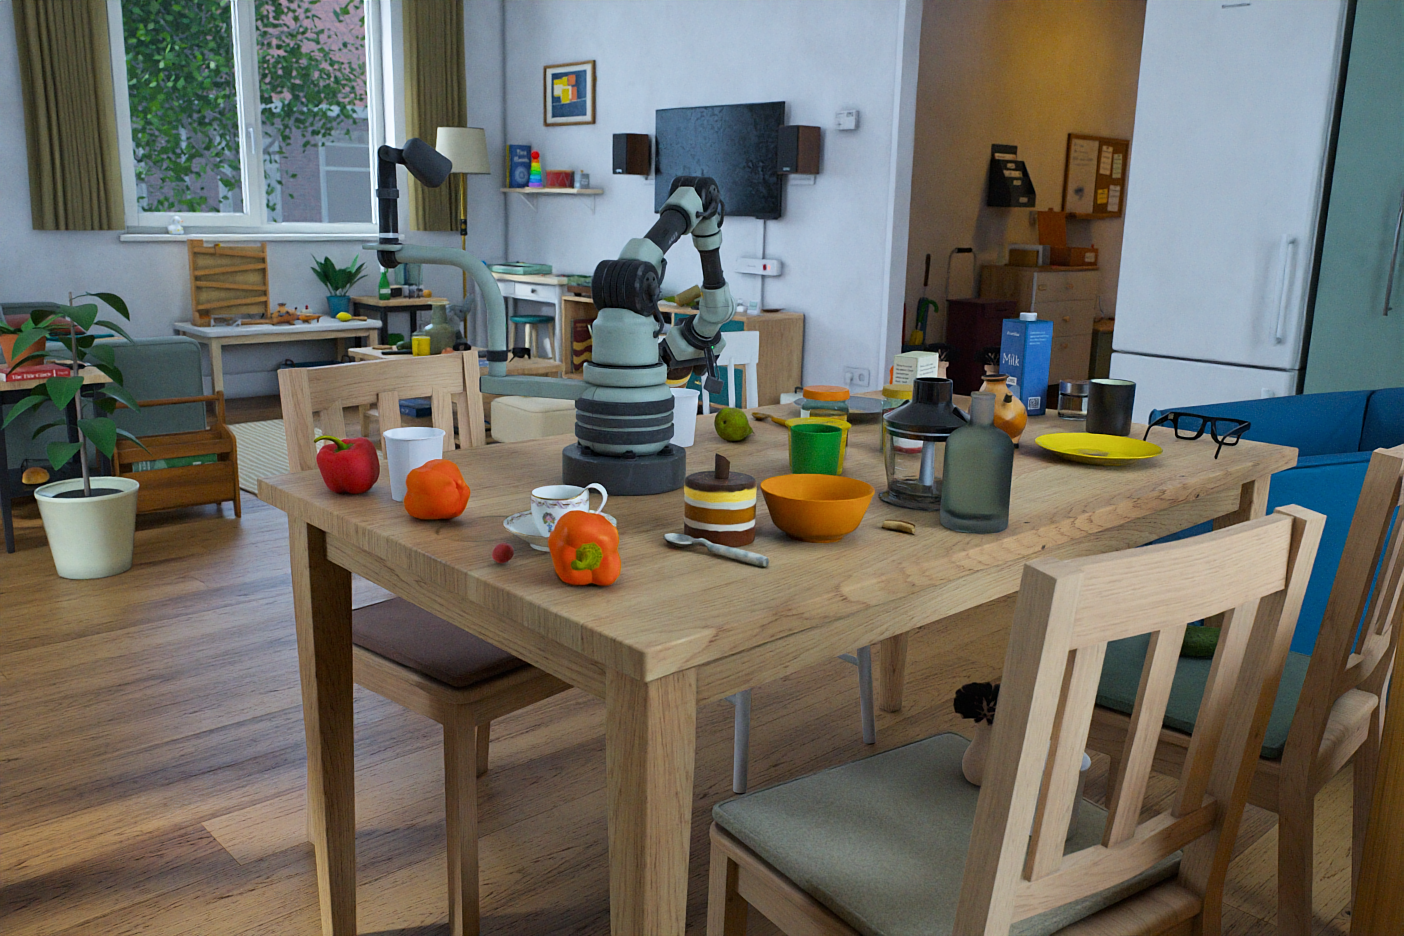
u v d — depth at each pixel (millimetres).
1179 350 3860
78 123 5827
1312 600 2267
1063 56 6991
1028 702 959
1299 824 1561
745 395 5715
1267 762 1580
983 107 6543
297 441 1932
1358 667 1619
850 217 5619
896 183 5395
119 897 1940
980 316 6259
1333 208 3502
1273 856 2141
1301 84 3480
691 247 6468
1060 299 6735
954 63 6298
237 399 6687
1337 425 2753
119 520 3530
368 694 2754
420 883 1998
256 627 3165
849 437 2050
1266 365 3664
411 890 1977
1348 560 1472
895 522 1458
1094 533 1698
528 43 7316
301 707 2676
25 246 5881
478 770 2374
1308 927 1591
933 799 1399
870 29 5387
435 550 1337
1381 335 3452
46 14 5671
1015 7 6580
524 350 5410
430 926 1881
